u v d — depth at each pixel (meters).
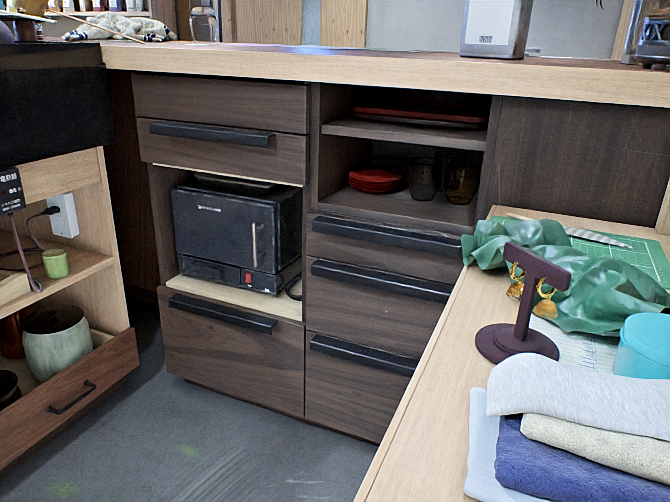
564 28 2.589
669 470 0.291
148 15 3.275
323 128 1.020
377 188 1.121
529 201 0.879
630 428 0.313
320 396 1.241
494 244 0.611
